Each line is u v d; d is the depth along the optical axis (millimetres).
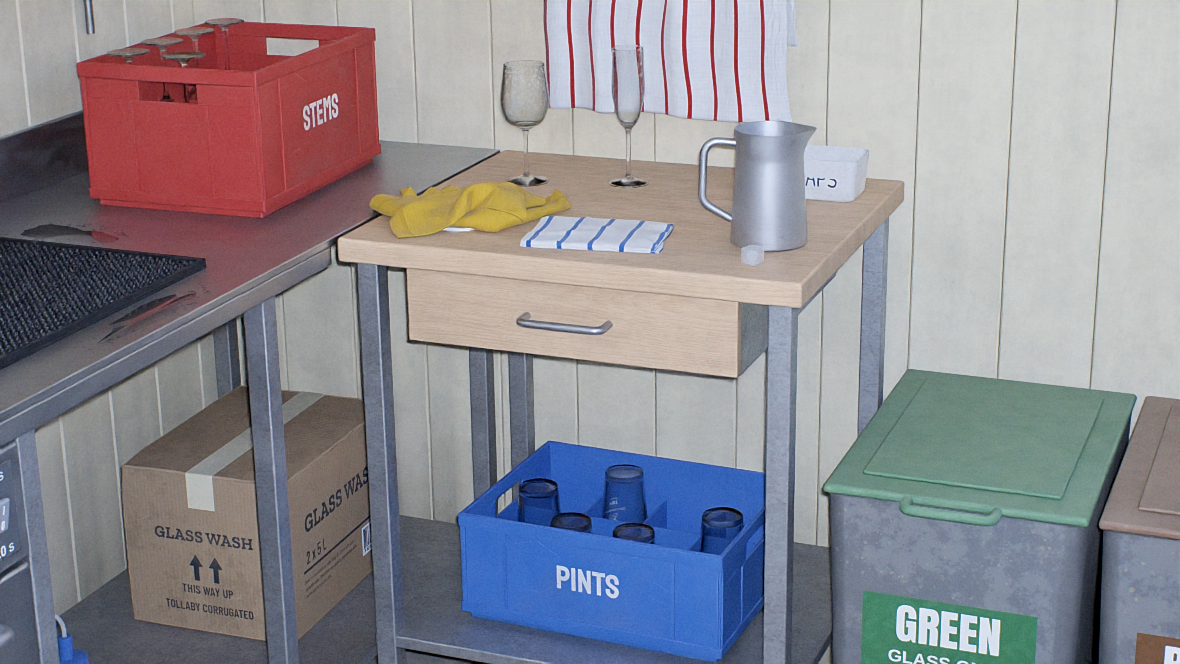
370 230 2899
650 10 3131
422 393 3605
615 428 3477
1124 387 3116
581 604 3018
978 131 3081
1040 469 2721
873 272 3149
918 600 2709
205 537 3176
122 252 2763
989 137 3077
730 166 3251
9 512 2231
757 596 3085
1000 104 3055
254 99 2903
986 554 2650
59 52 3201
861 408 3226
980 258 3140
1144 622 2597
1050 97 3024
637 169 3236
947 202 3133
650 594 2963
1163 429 2875
